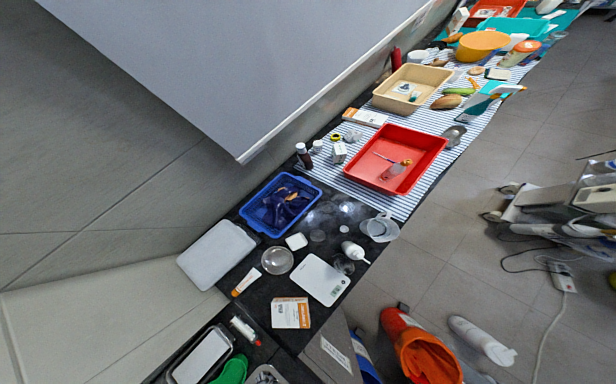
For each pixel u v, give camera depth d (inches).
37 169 9.77
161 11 7.83
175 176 17.33
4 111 7.71
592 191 30.54
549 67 73.16
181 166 17.01
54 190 11.00
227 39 10.56
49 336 12.27
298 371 20.45
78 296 15.52
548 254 46.37
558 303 42.03
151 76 9.16
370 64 32.73
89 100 9.37
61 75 8.15
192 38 9.30
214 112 13.43
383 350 43.29
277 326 21.90
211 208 26.93
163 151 14.54
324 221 28.46
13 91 7.53
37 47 7.22
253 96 15.15
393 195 27.04
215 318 24.19
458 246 50.38
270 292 25.18
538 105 66.19
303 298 23.74
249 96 14.83
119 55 7.83
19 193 9.91
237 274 26.99
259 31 11.62
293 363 20.83
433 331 43.36
